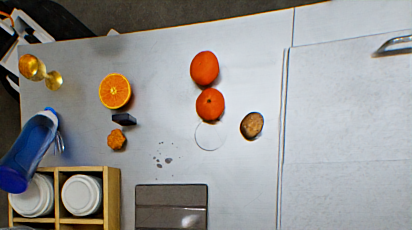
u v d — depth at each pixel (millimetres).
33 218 786
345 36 667
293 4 1511
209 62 681
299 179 684
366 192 656
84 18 1766
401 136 642
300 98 680
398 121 642
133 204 798
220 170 740
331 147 671
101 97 770
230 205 739
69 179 752
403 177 640
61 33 1621
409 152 640
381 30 652
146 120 777
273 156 710
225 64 725
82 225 823
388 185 647
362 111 655
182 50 747
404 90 637
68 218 769
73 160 832
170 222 750
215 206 747
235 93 723
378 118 649
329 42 663
